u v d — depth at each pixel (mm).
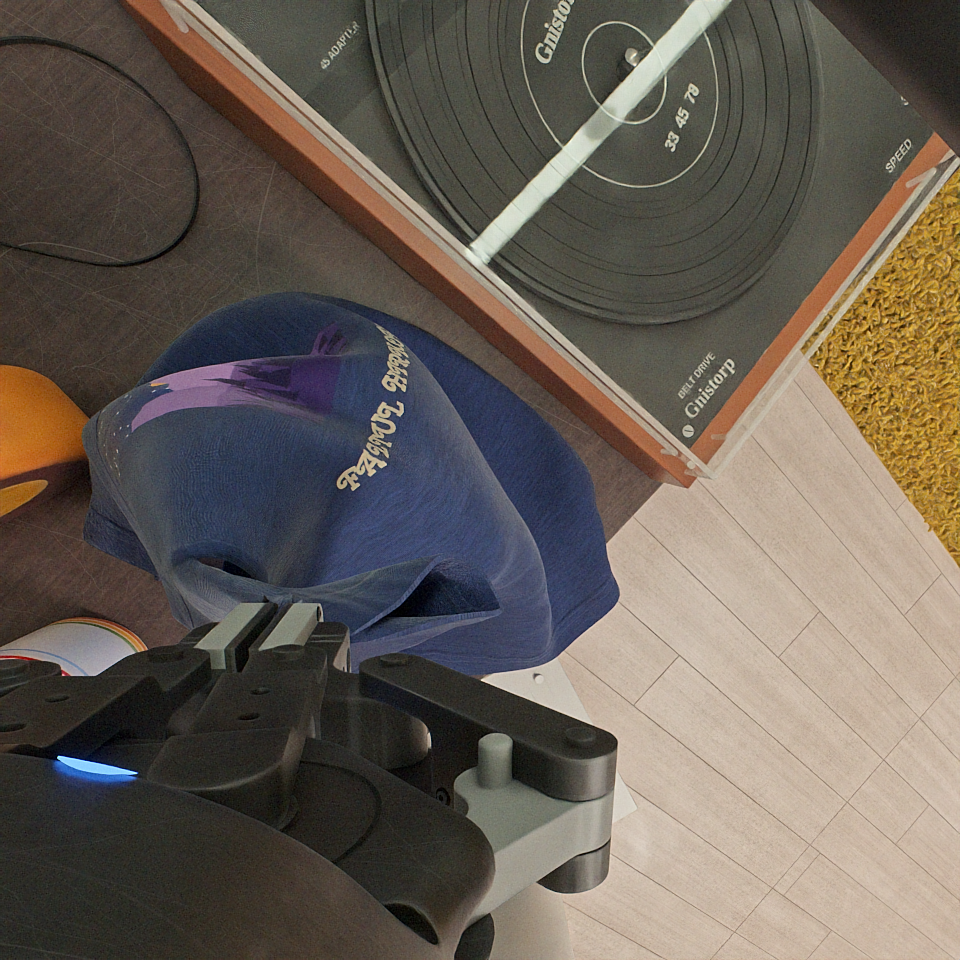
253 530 203
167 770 72
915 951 2002
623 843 1517
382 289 356
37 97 291
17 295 305
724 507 1402
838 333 1375
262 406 237
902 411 1502
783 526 1467
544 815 98
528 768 104
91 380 322
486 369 385
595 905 1531
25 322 308
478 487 308
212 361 318
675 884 1602
